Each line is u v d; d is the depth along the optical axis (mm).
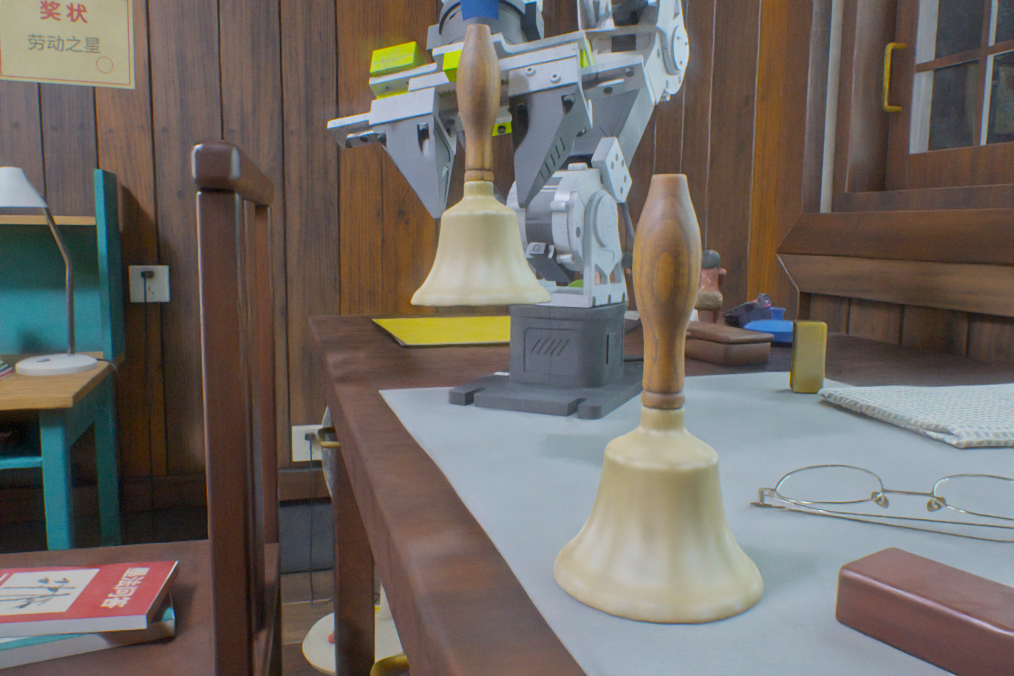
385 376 784
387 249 2164
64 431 1502
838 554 356
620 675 257
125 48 1934
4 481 1981
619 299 709
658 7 733
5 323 1901
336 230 2121
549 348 679
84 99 1926
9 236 1881
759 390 722
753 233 1421
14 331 1908
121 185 1970
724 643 278
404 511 411
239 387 695
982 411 595
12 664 840
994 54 1061
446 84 503
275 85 2037
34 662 849
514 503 417
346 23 2064
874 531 384
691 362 888
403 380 764
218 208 673
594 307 674
